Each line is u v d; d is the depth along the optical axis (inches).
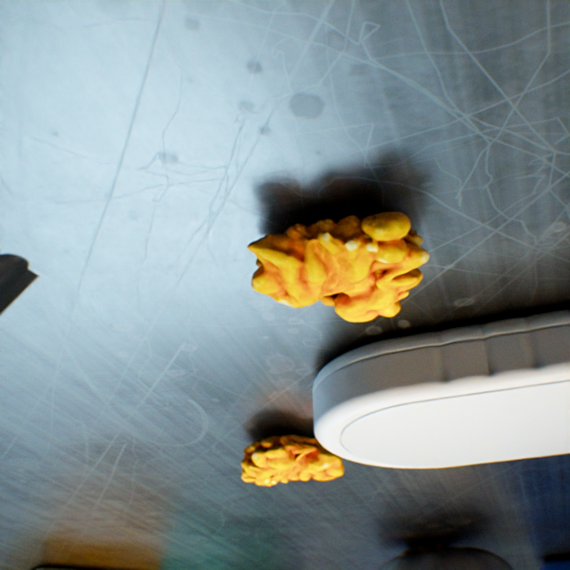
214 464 9.72
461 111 4.32
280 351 6.94
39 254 5.56
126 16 3.75
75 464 9.70
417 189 4.93
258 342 6.79
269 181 4.85
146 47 3.92
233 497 11.02
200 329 6.57
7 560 14.67
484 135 4.49
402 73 4.08
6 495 10.88
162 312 6.31
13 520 12.08
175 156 4.64
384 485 10.54
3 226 5.26
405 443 7.09
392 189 4.93
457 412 6.43
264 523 12.31
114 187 4.90
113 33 3.84
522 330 6.16
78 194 4.96
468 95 4.22
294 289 5.19
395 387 6.26
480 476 10.20
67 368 7.24
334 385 6.71
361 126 4.42
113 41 3.88
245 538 13.20
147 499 11.09
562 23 3.80
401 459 7.49
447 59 3.99
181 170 4.76
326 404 6.73
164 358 7.06
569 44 3.91
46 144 4.55
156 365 7.19
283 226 5.27
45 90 4.17
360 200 5.02
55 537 13.08
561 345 5.95
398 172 4.78
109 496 10.95
